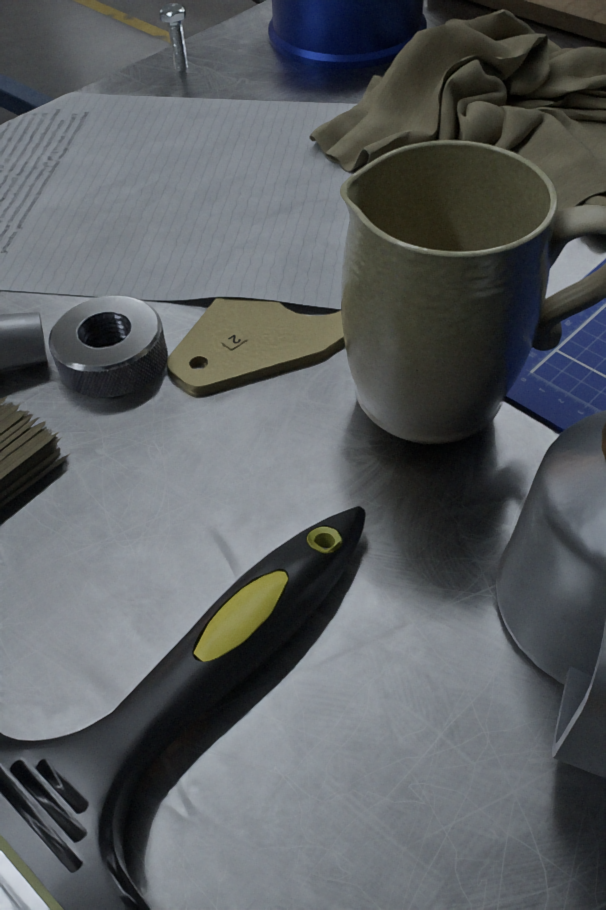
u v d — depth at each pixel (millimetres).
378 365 306
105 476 346
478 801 256
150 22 2741
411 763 264
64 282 430
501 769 262
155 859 249
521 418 358
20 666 291
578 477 241
